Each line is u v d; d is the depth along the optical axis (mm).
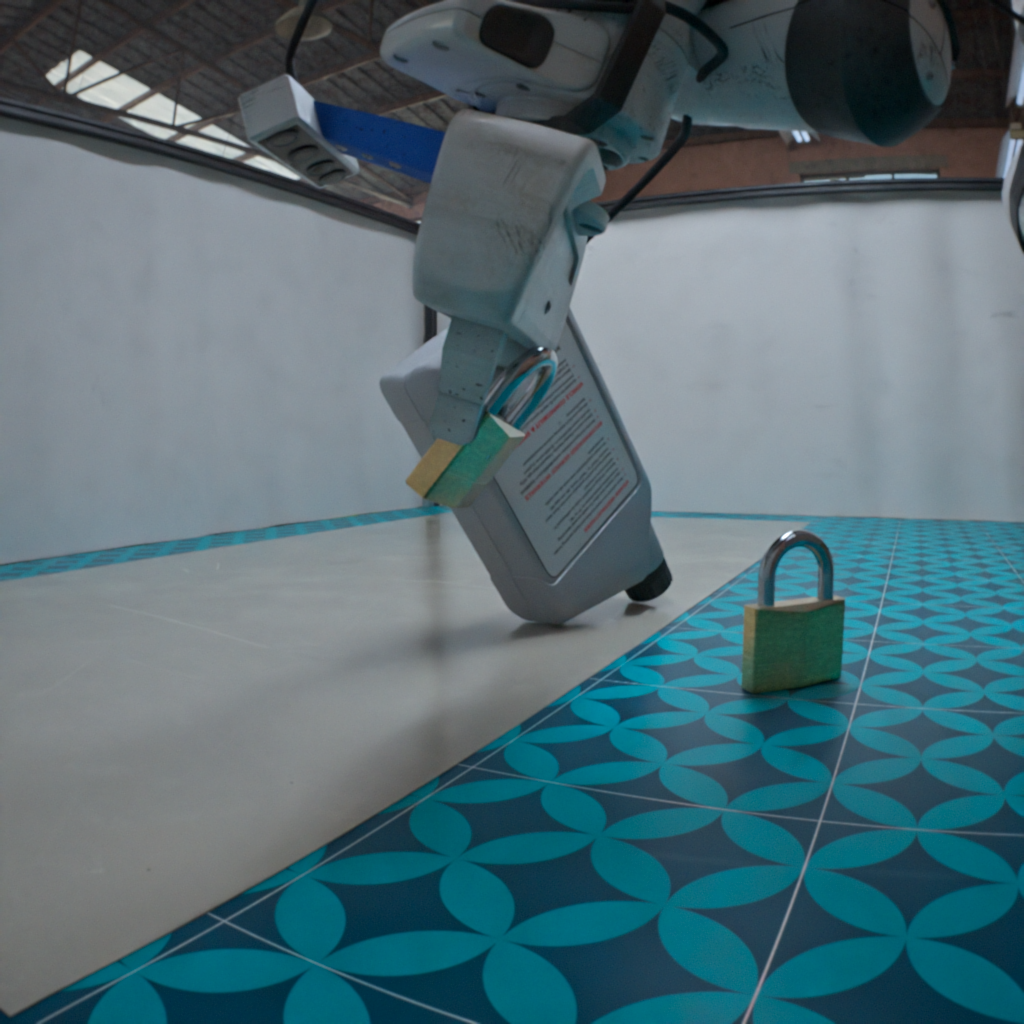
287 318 1341
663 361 1501
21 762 290
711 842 248
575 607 562
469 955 189
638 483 606
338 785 296
